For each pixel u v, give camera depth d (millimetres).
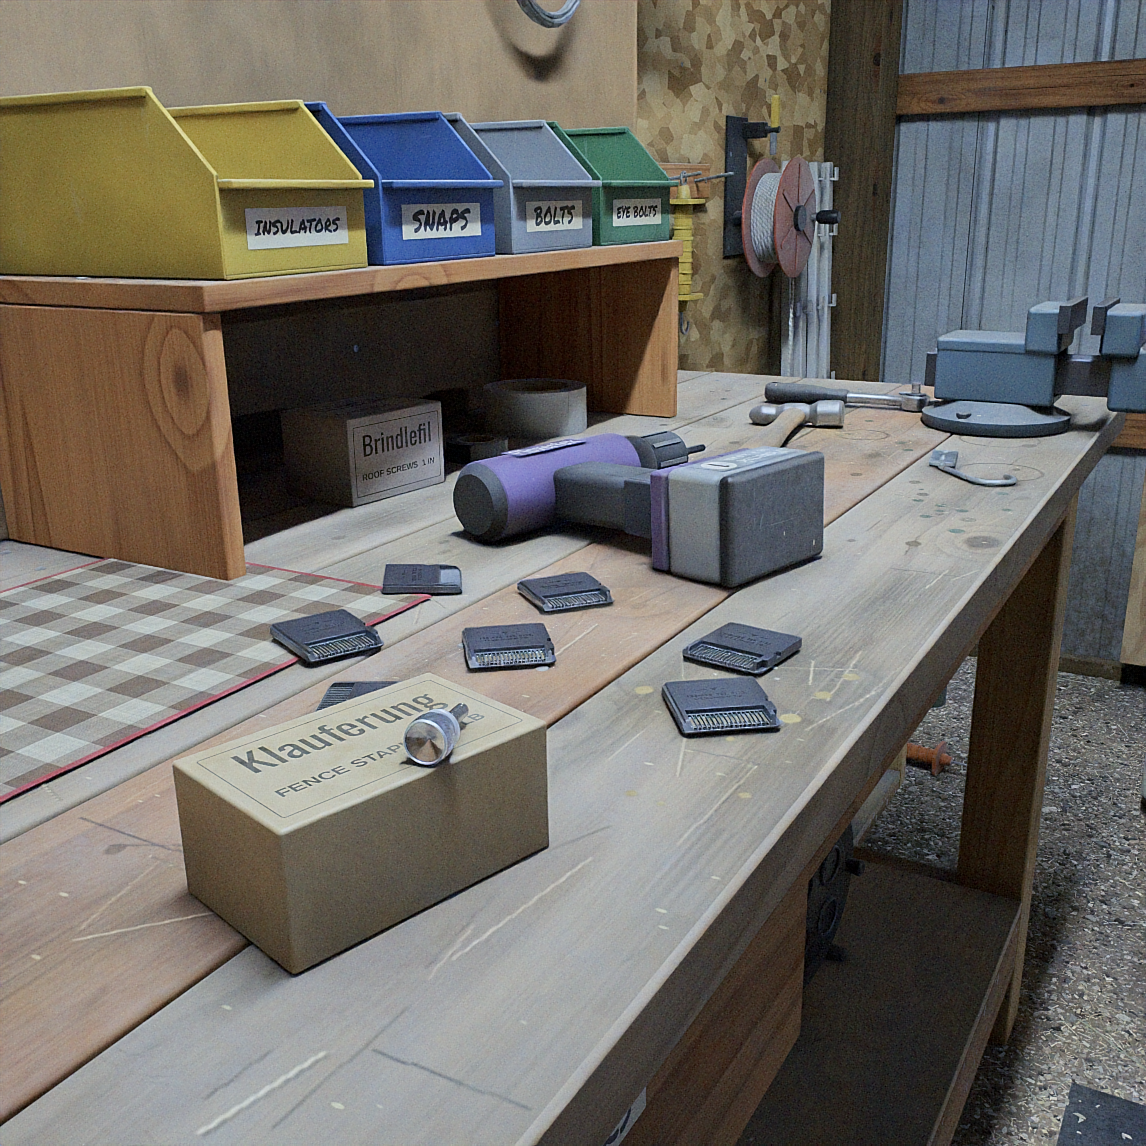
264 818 398
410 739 432
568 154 1176
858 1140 1210
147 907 448
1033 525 970
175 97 1015
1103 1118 1554
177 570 845
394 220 925
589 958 414
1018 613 1510
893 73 2761
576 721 601
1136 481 2818
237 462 1136
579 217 1162
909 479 1090
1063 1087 1614
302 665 678
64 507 890
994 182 2799
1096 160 2697
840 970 1474
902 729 663
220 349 786
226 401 797
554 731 590
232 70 1064
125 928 435
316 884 404
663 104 2065
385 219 916
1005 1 2702
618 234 1235
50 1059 369
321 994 398
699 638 710
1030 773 1559
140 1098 353
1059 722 2713
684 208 2033
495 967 410
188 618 750
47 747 575
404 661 681
